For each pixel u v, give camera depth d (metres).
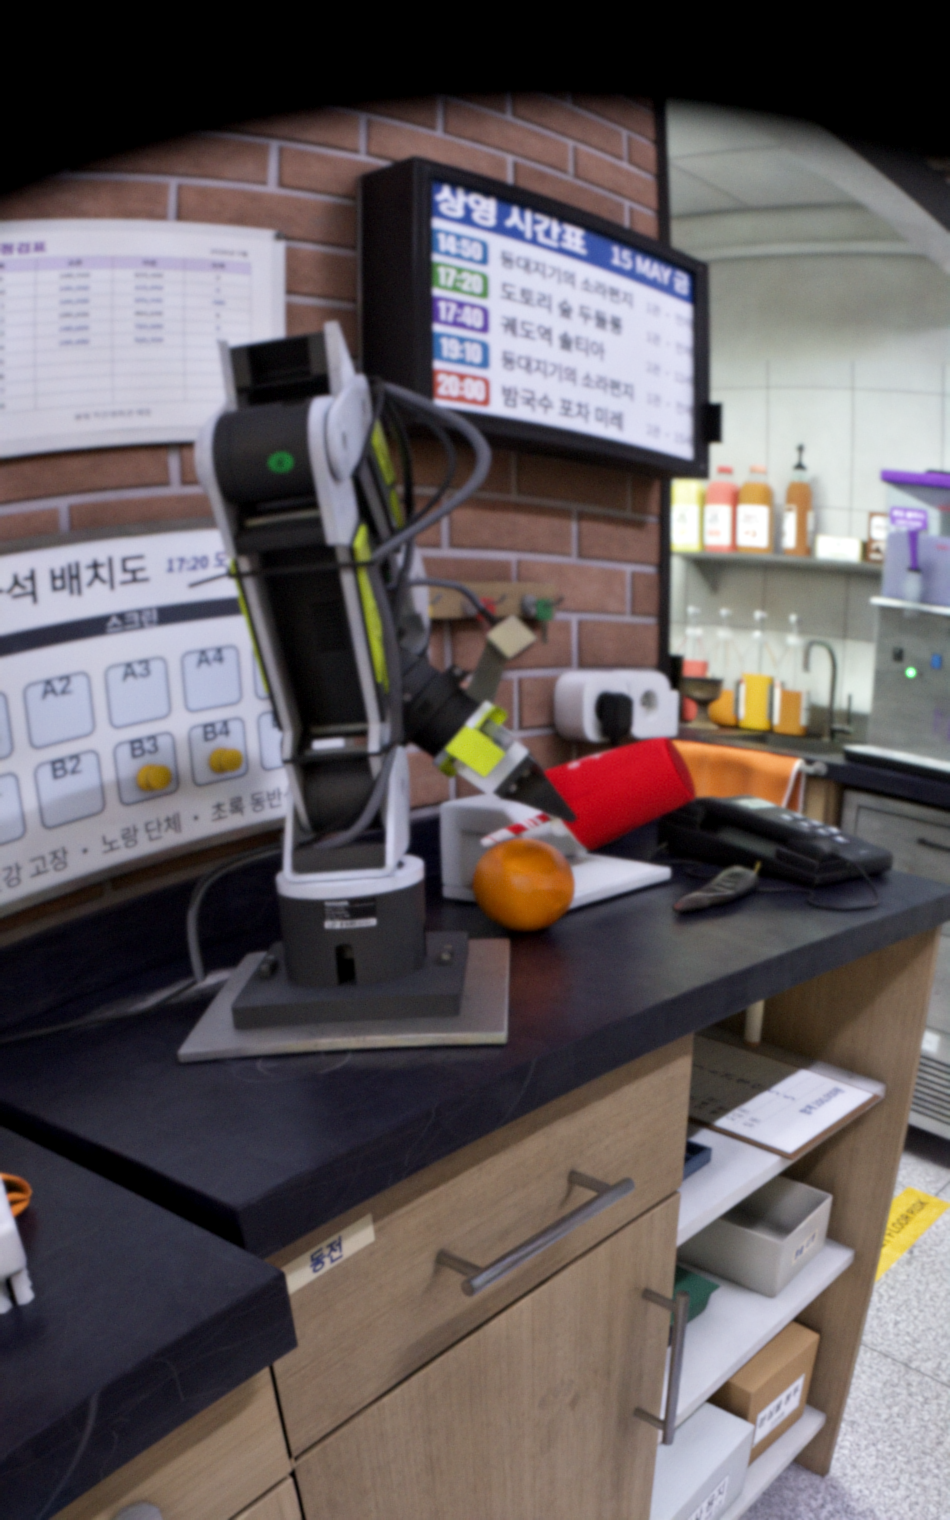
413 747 0.838
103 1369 0.392
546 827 0.780
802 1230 1.246
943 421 1.467
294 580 0.425
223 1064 0.594
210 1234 0.456
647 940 0.756
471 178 0.351
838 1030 1.174
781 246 1.211
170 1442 0.453
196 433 0.479
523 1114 0.603
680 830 0.967
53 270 0.289
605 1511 1.012
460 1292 0.673
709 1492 1.315
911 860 1.892
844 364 1.466
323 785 0.554
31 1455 0.370
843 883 0.938
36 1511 0.384
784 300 1.374
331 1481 0.660
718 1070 1.172
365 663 0.465
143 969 0.743
